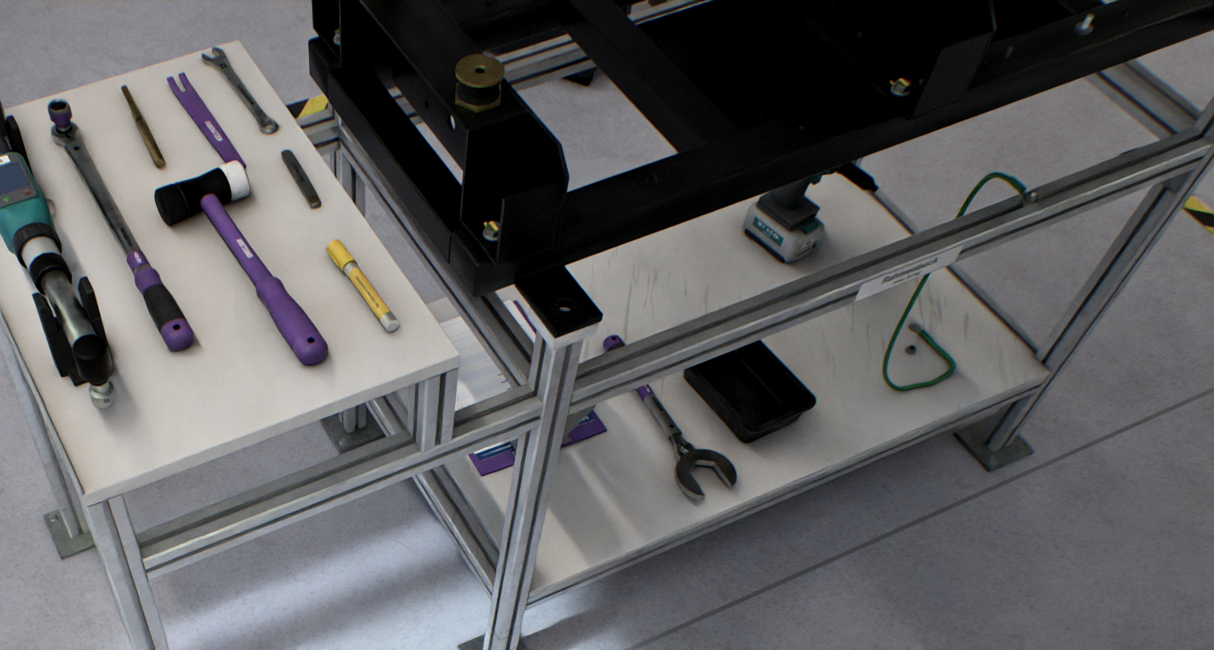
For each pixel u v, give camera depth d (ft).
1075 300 6.222
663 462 6.253
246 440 3.959
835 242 7.049
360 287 4.201
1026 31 5.058
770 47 5.023
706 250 7.028
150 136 4.626
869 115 4.549
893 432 6.336
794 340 6.668
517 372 4.682
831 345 6.647
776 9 5.153
